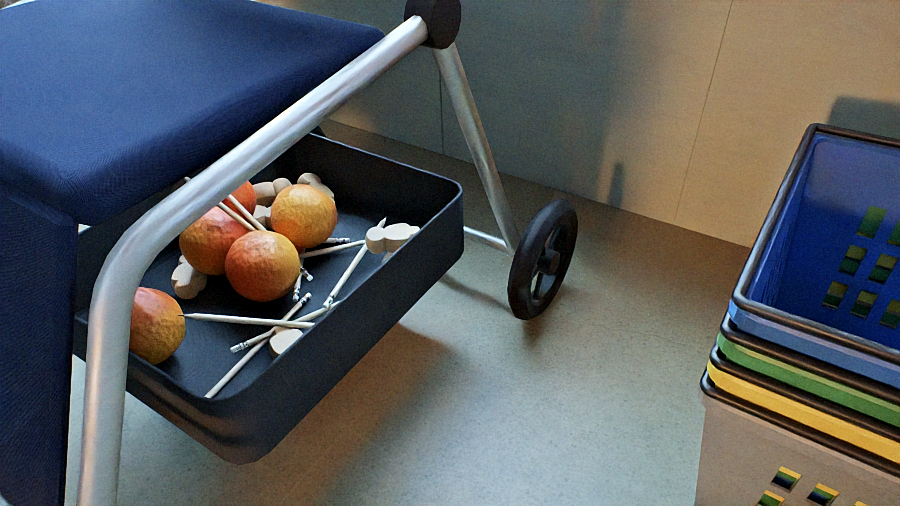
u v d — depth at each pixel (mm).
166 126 378
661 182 1018
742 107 880
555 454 717
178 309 648
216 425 534
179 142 376
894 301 668
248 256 676
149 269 794
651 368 811
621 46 929
